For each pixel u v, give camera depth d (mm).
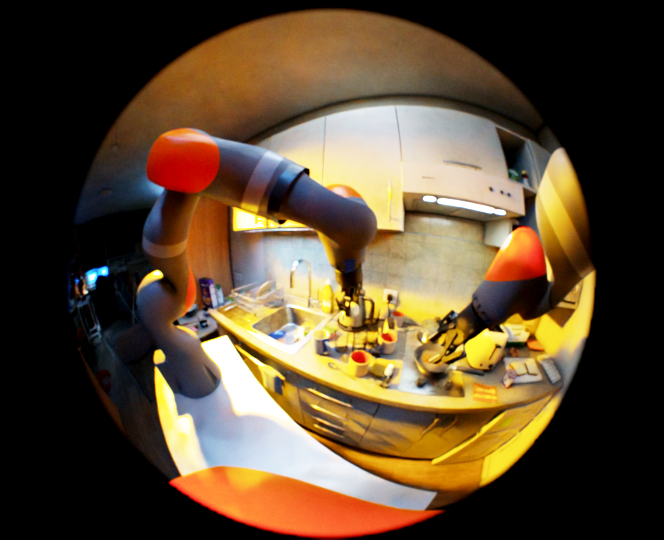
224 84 368
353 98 728
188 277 363
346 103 775
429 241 801
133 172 680
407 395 439
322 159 669
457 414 343
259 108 769
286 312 1161
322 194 260
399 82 464
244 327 833
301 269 1231
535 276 113
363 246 333
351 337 821
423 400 401
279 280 1364
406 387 472
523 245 135
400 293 938
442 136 407
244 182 223
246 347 831
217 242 1489
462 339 260
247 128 1023
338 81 548
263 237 1353
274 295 1273
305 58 318
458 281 760
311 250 1157
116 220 1435
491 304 198
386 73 408
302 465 208
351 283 432
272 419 352
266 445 254
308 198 257
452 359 258
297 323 1167
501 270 182
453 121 350
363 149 577
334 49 248
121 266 1740
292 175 243
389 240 906
